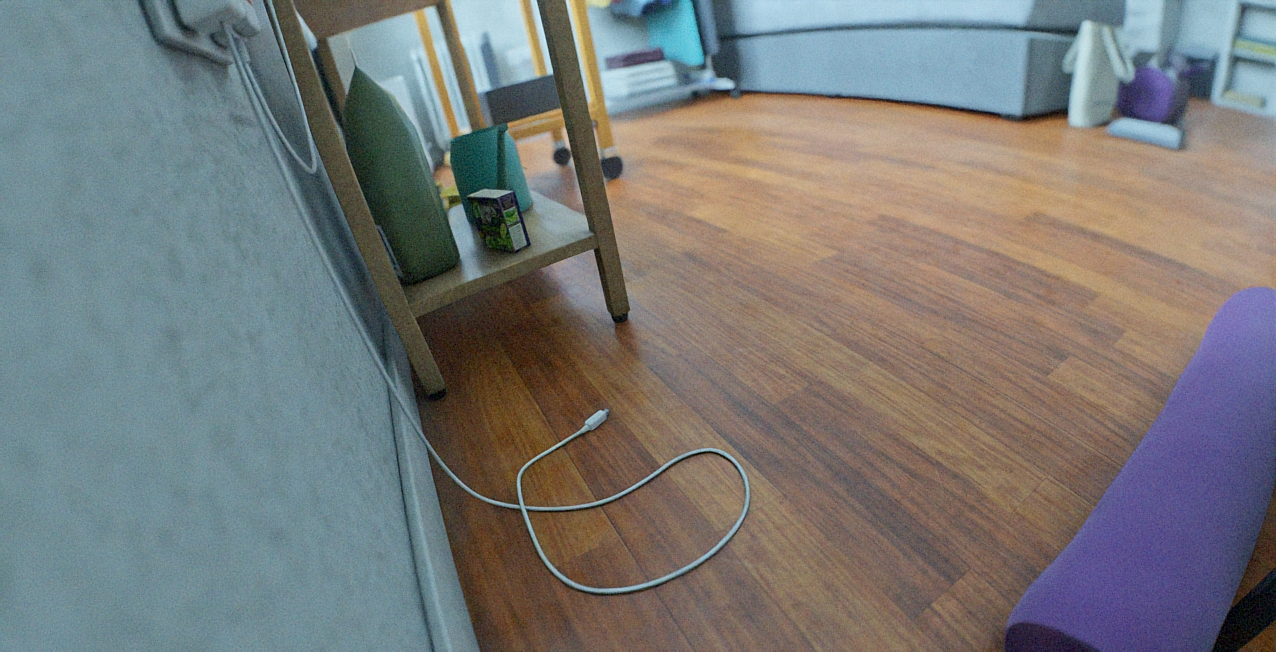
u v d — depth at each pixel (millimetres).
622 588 354
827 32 1952
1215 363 273
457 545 418
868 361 508
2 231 67
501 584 379
